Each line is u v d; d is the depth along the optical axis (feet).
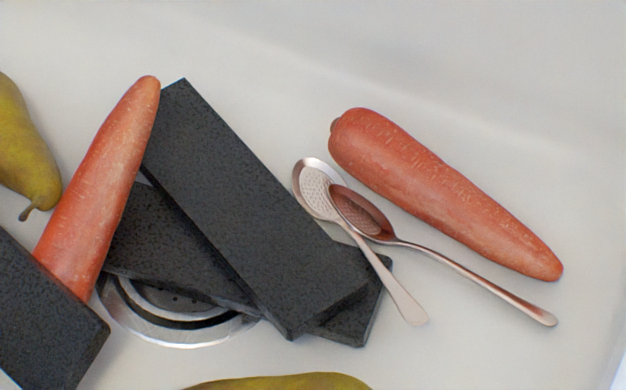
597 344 3.235
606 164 3.438
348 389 3.005
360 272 3.240
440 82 3.511
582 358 3.234
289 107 3.568
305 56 3.605
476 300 3.316
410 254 3.376
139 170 3.428
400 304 3.180
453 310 3.306
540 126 3.473
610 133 3.408
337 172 3.472
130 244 3.337
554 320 3.262
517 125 3.492
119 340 3.295
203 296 3.295
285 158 3.504
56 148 3.533
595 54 3.278
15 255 3.196
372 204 3.428
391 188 3.356
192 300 3.373
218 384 3.125
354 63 3.571
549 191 3.441
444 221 3.325
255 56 3.633
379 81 3.565
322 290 3.219
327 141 3.522
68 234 3.217
